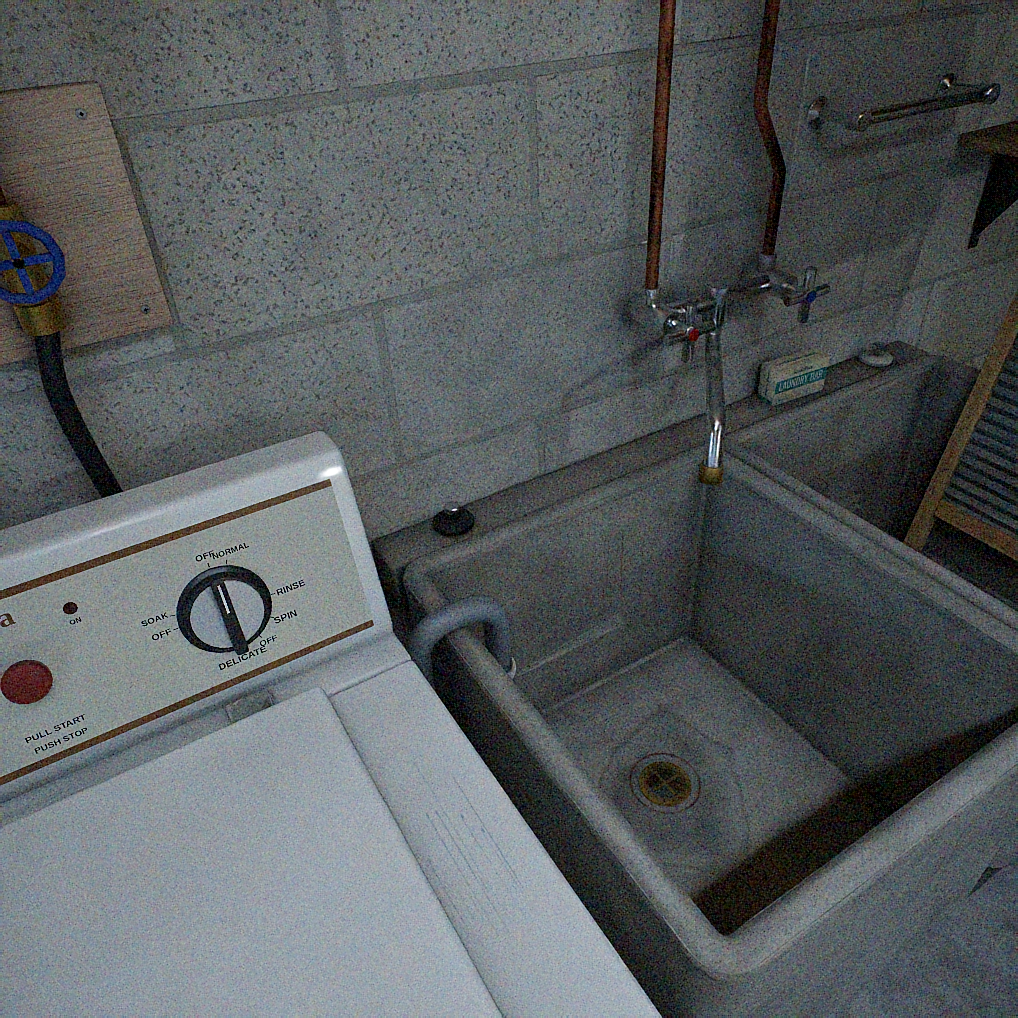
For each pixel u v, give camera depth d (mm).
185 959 536
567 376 1051
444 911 558
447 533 997
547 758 726
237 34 672
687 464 1114
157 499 683
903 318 1393
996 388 1241
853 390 1253
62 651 655
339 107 741
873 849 640
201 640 692
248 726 692
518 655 1112
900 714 970
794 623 1082
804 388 1245
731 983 586
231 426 838
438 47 762
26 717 652
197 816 623
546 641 1130
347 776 647
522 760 783
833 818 1041
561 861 796
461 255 881
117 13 623
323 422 893
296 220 770
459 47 772
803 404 1221
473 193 853
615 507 1075
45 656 650
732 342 1188
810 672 1085
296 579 738
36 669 620
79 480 783
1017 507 1244
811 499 1029
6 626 631
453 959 529
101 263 683
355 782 642
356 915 555
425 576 938
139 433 791
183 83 668
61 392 687
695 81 932
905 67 1099
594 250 977
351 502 752
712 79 943
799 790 1076
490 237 889
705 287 1037
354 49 725
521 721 760
